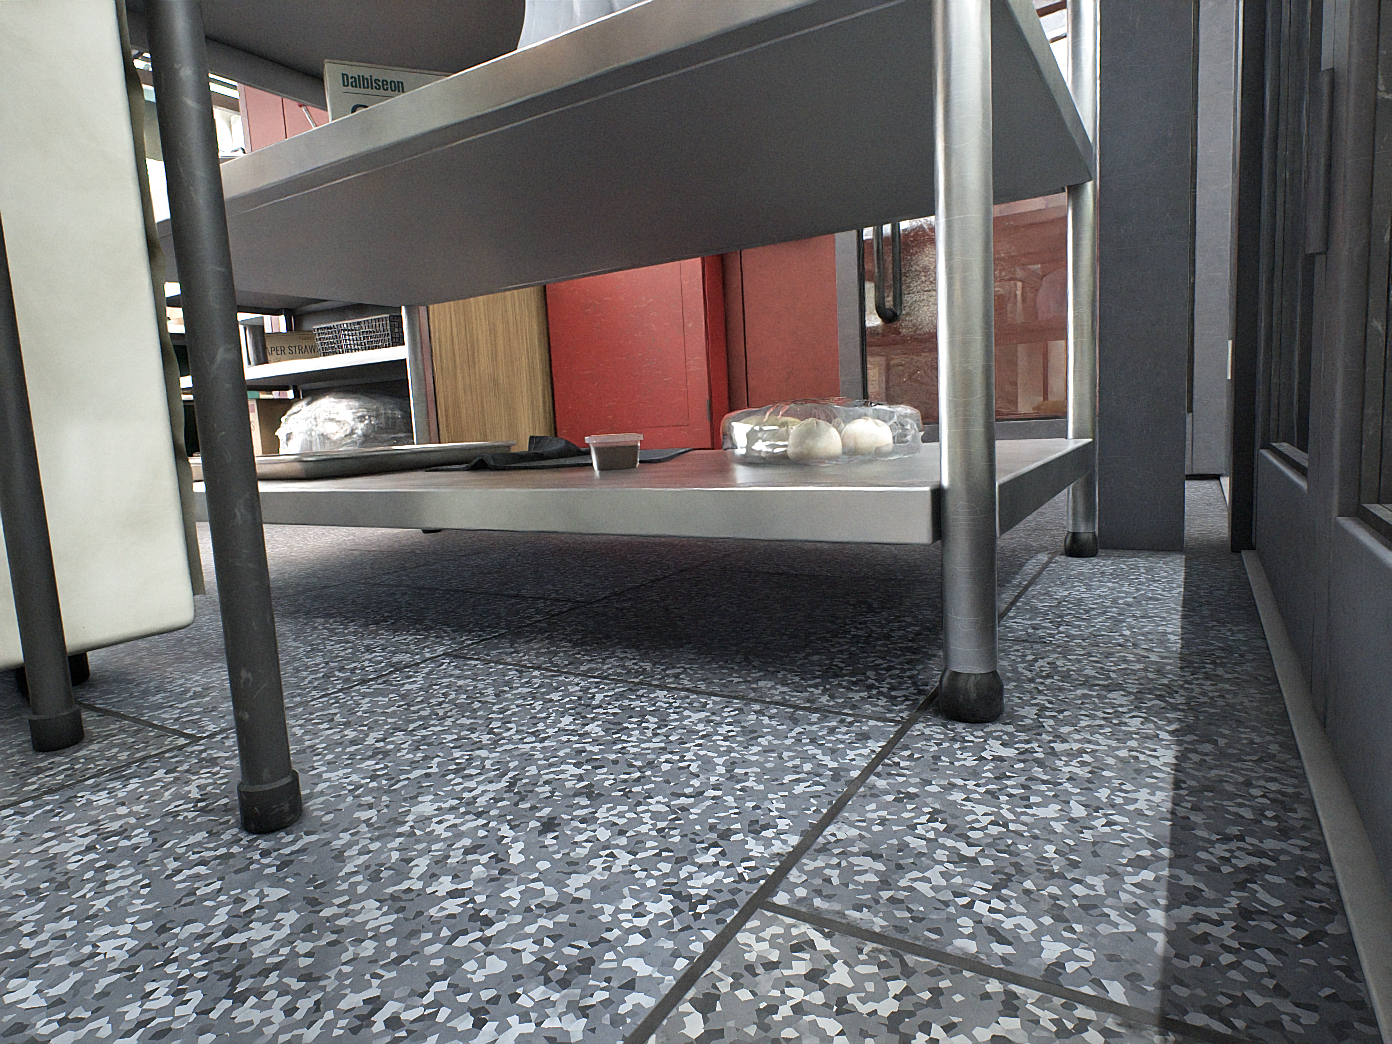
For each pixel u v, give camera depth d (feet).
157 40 1.148
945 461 1.545
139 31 3.663
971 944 0.926
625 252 3.732
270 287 4.097
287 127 10.990
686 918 1.004
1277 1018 0.793
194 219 1.178
